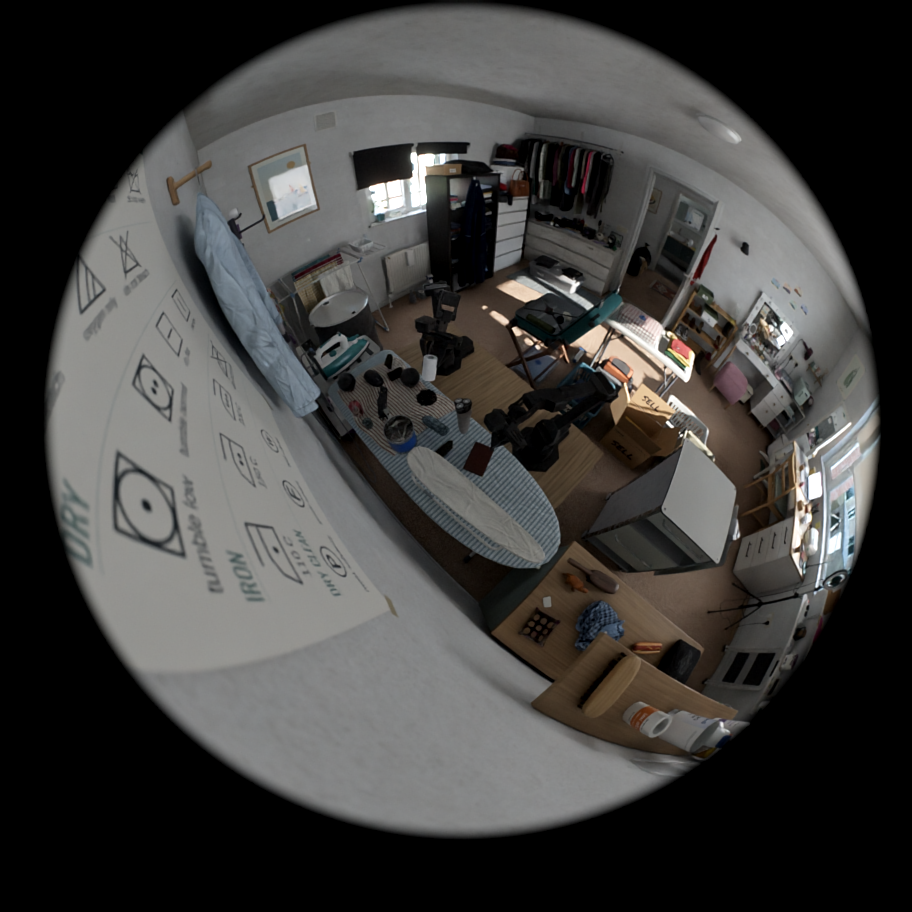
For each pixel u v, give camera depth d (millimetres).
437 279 2861
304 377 572
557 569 722
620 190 1988
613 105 621
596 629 552
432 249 2545
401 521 1583
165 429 95
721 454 1758
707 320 2038
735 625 805
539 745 111
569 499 1648
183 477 97
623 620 545
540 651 572
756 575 848
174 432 106
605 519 1316
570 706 218
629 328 1526
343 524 426
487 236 2734
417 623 307
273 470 280
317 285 1726
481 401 1204
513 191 2340
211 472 136
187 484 98
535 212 2926
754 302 1453
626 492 1301
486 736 107
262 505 191
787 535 650
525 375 2231
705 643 838
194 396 160
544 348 2425
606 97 526
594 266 2803
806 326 811
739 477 1600
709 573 1190
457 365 1313
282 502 242
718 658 676
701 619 986
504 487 822
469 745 85
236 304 295
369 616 210
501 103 1300
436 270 2758
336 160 1239
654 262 3828
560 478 1001
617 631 528
